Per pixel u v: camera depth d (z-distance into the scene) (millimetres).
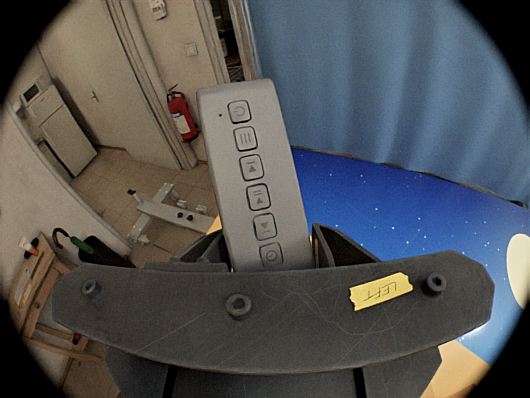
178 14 992
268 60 556
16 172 670
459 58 309
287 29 460
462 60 308
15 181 673
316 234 96
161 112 1636
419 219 515
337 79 525
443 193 548
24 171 723
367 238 514
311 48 481
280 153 95
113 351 54
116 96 1613
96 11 865
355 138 650
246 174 92
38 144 1897
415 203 548
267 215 94
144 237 1606
